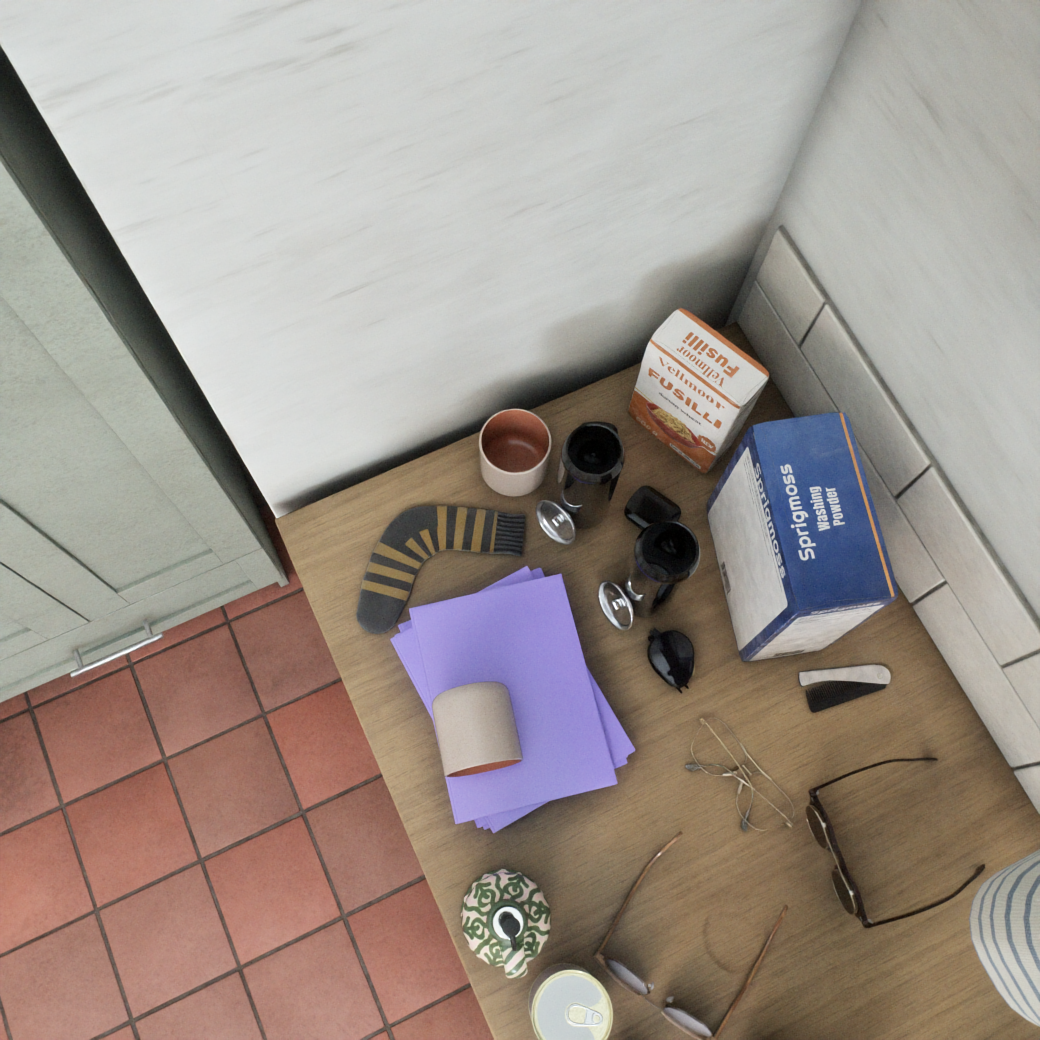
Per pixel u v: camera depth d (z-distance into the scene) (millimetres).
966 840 1122
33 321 1052
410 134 772
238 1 605
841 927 1092
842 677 1173
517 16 714
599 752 1103
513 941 830
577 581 1211
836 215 1037
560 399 1288
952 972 1078
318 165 758
